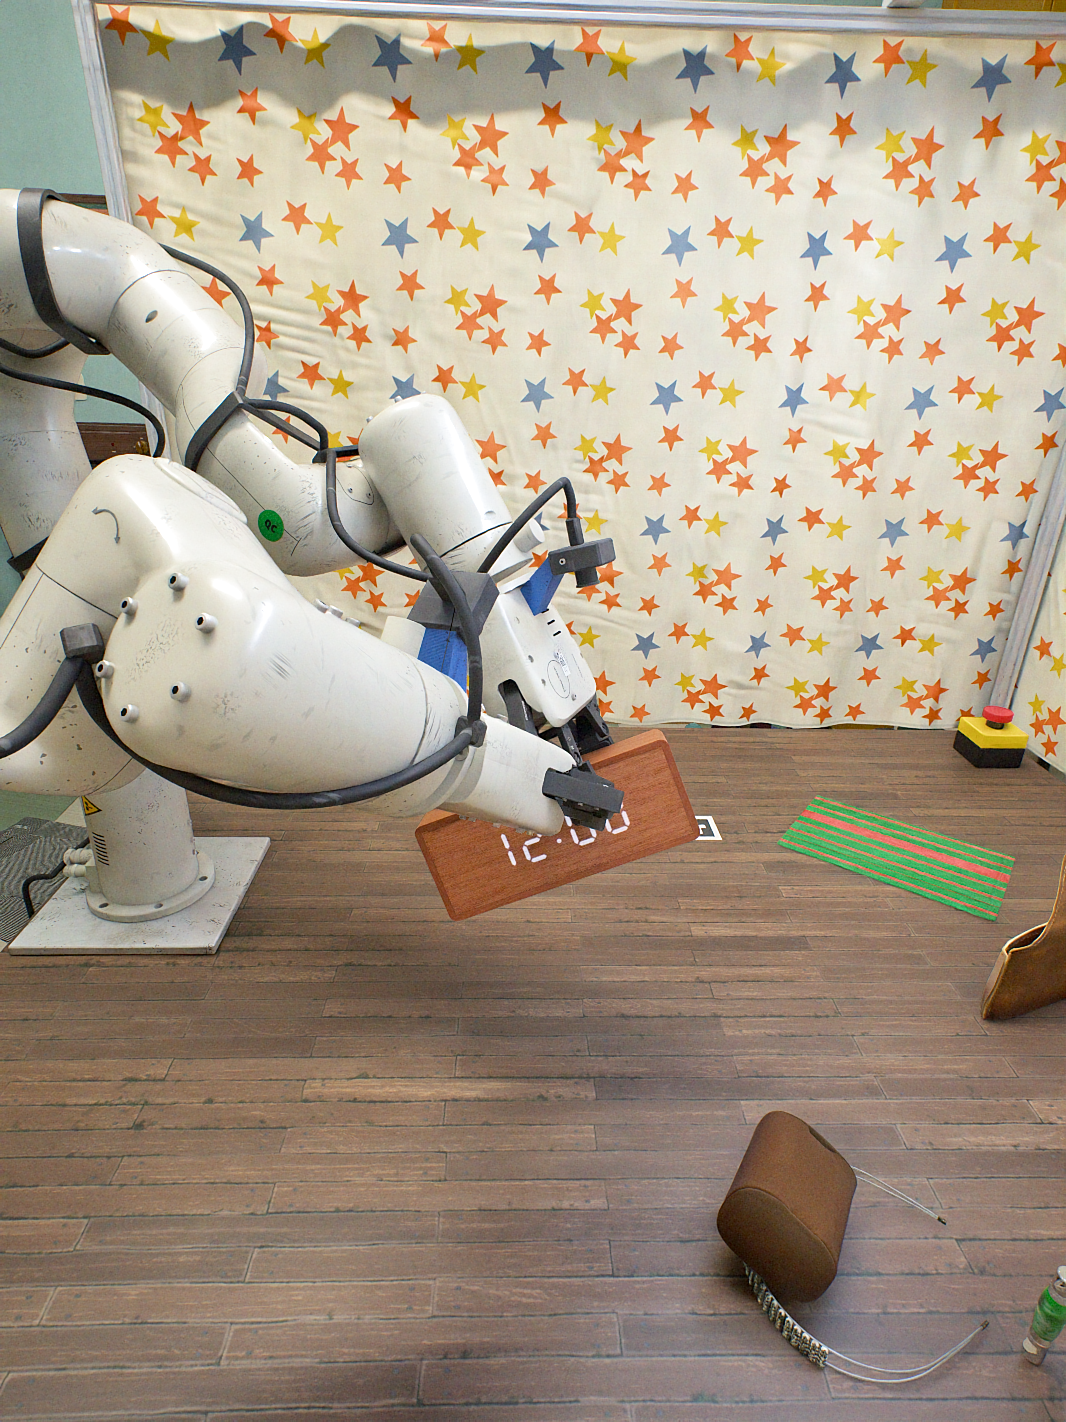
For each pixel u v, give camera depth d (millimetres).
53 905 819
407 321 1051
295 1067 651
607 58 945
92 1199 547
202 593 258
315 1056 662
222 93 948
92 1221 533
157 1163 572
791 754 1207
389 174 981
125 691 262
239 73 938
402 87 950
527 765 393
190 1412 439
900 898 880
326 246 1017
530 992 734
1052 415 1118
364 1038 680
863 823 1021
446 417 527
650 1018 708
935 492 1163
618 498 1159
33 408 668
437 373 1084
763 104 972
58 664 292
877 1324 487
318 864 914
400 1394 448
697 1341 475
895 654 1267
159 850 795
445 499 519
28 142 2322
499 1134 598
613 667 1266
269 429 1096
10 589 2849
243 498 519
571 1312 488
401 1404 444
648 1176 570
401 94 952
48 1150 580
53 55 2244
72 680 273
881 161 995
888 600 1230
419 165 984
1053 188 1009
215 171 981
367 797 313
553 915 838
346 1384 452
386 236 1007
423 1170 570
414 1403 444
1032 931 714
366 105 951
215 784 292
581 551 512
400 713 318
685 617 1237
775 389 1095
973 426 1123
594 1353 468
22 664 292
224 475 520
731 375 1096
